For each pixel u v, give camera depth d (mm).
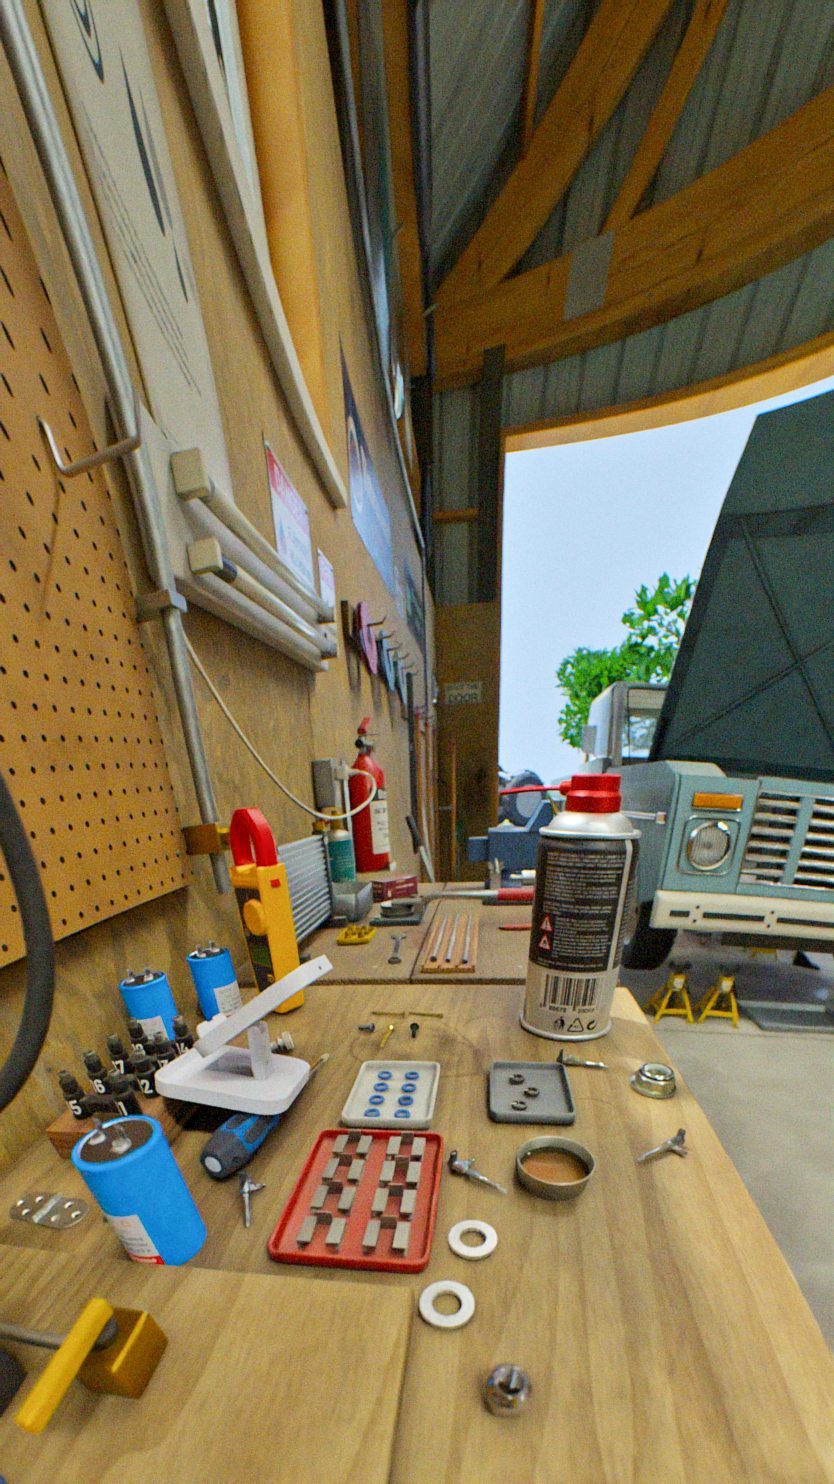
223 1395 217
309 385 825
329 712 1106
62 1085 367
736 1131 1838
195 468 405
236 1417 209
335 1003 628
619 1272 281
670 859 2101
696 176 2020
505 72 1899
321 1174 360
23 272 291
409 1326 245
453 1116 413
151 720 476
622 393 2274
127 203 390
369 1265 286
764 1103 1980
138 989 476
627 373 2238
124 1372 203
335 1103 438
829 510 1646
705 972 3269
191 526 450
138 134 408
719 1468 195
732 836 1992
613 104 1944
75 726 377
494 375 2243
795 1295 258
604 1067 466
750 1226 301
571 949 452
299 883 761
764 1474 190
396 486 1562
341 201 897
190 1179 367
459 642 3149
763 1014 2693
